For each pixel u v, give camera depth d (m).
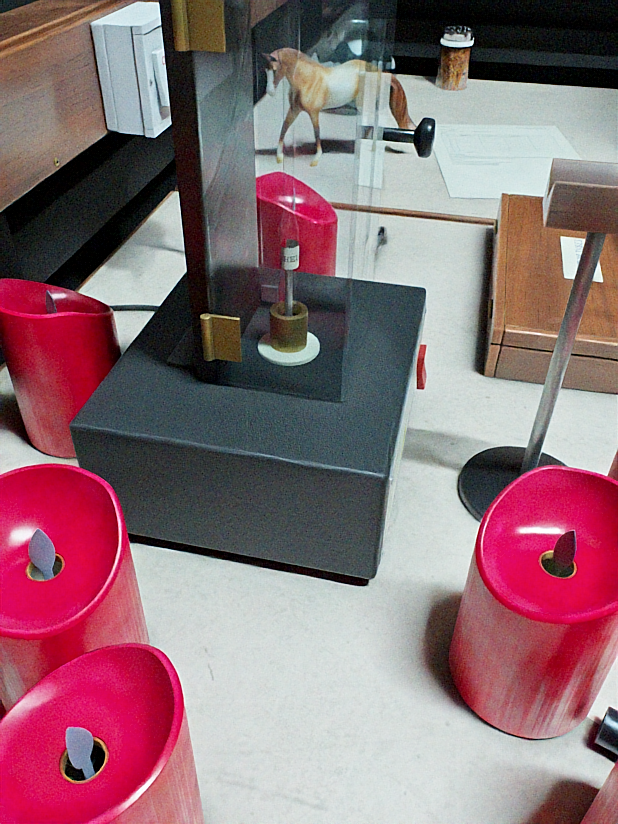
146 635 0.389
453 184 0.972
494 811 0.354
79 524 0.361
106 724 0.286
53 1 0.615
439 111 1.225
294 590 0.453
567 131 1.152
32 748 0.279
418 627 0.433
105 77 0.614
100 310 0.527
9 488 0.354
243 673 0.408
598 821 0.298
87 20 0.588
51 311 0.509
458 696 0.399
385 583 0.458
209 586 0.454
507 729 0.380
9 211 0.661
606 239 0.736
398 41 1.380
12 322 0.470
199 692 0.399
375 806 0.354
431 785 0.362
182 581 0.457
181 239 0.834
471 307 0.725
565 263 0.693
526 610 0.326
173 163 1.015
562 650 0.330
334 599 0.448
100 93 0.624
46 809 0.262
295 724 0.385
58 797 0.265
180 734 0.255
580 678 0.345
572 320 0.424
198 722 0.386
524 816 0.352
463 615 0.377
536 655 0.337
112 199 0.801
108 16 0.610
